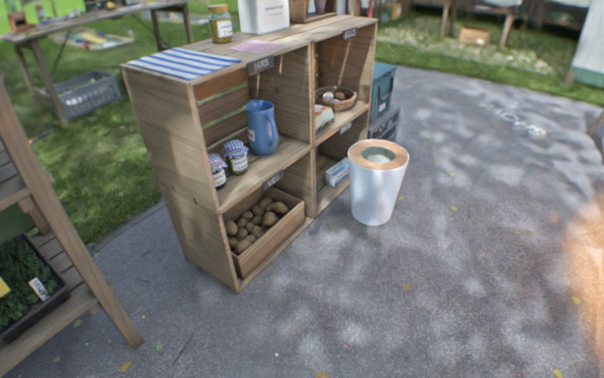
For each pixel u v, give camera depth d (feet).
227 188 3.527
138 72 2.813
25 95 9.981
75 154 6.778
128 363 3.292
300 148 4.215
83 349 3.384
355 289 4.126
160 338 3.557
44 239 3.393
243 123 4.563
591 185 5.912
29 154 2.035
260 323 3.745
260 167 3.857
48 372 3.122
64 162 6.521
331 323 3.752
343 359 3.413
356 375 3.276
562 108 8.901
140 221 5.101
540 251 4.603
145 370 3.253
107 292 2.915
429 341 3.564
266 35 3.774
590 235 4.839
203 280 4.220
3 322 2.348
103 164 6.444
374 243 4.757
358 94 5.427
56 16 20.630
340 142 6.153
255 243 4.106
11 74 12.267
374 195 4.627
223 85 4.048
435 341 3.562
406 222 5.115
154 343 3.504
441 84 10.149
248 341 3.566
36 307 2.506
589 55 9.775
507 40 14.357
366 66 5.097
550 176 6.144
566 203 5.481
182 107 2.675
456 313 3.839
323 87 5.426
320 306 3.930
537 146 7.085
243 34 3.830
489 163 6.495
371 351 3.483
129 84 3.010
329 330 3.682
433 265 4.432
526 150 6.933
